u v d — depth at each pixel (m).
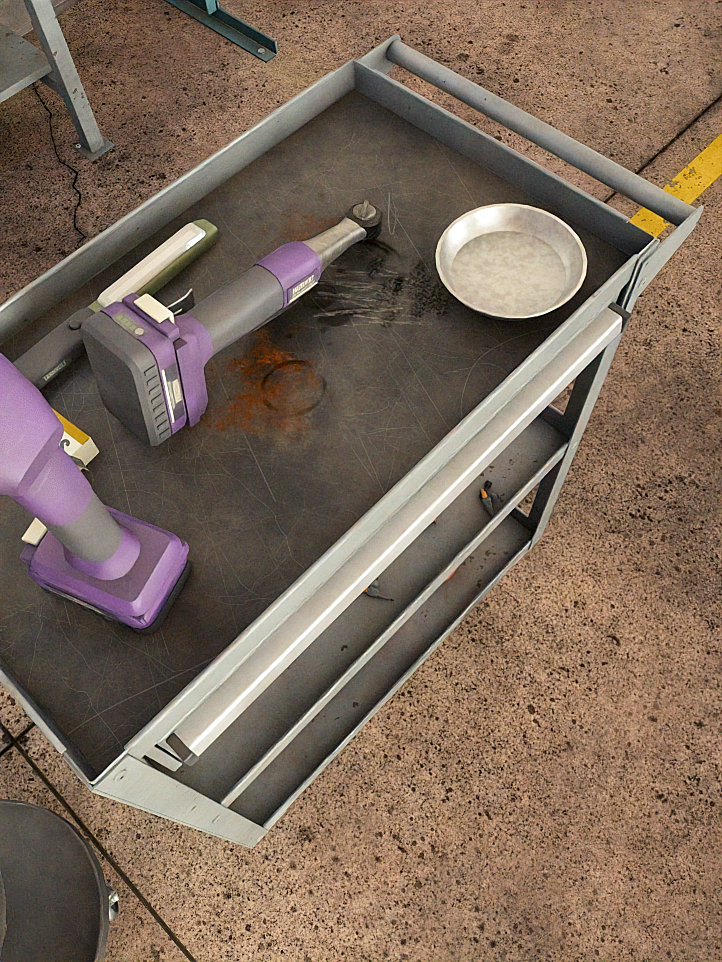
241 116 2.215
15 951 1.229
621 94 2.201
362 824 1.385
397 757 1.433
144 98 2.265
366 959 1.292
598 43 2.303
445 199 0.891
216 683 0.656
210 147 2.163
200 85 2.281
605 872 1.336
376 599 1.072
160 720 0.608
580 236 0.860
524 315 0.773
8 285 1.968
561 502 1.648
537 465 1.154
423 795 1.403
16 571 0.708
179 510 0.729
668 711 1.451
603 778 1.404
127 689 0.657
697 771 1.403
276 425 0.766
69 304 0.843
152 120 2.221
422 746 1.440
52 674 0.665
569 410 1.129
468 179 0.904
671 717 1.446
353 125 0.951
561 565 1.586
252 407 0.776
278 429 0.764
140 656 0.669
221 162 0.898
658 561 1.582
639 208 2.007
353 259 0.856
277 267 0.768
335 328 0.815
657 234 1.965
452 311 0.820
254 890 1.344
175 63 2.330
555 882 1.333
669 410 1.738
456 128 0.906
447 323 0.813
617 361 1.800
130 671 0.663
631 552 1.593
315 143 0.940
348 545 0.687
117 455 0.757
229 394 0.784
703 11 2.355
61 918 1.247
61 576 0.630
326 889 1.341
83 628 0.682
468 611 1.401
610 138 2.124
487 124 2.164
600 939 1.292
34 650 0.674
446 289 0.833
